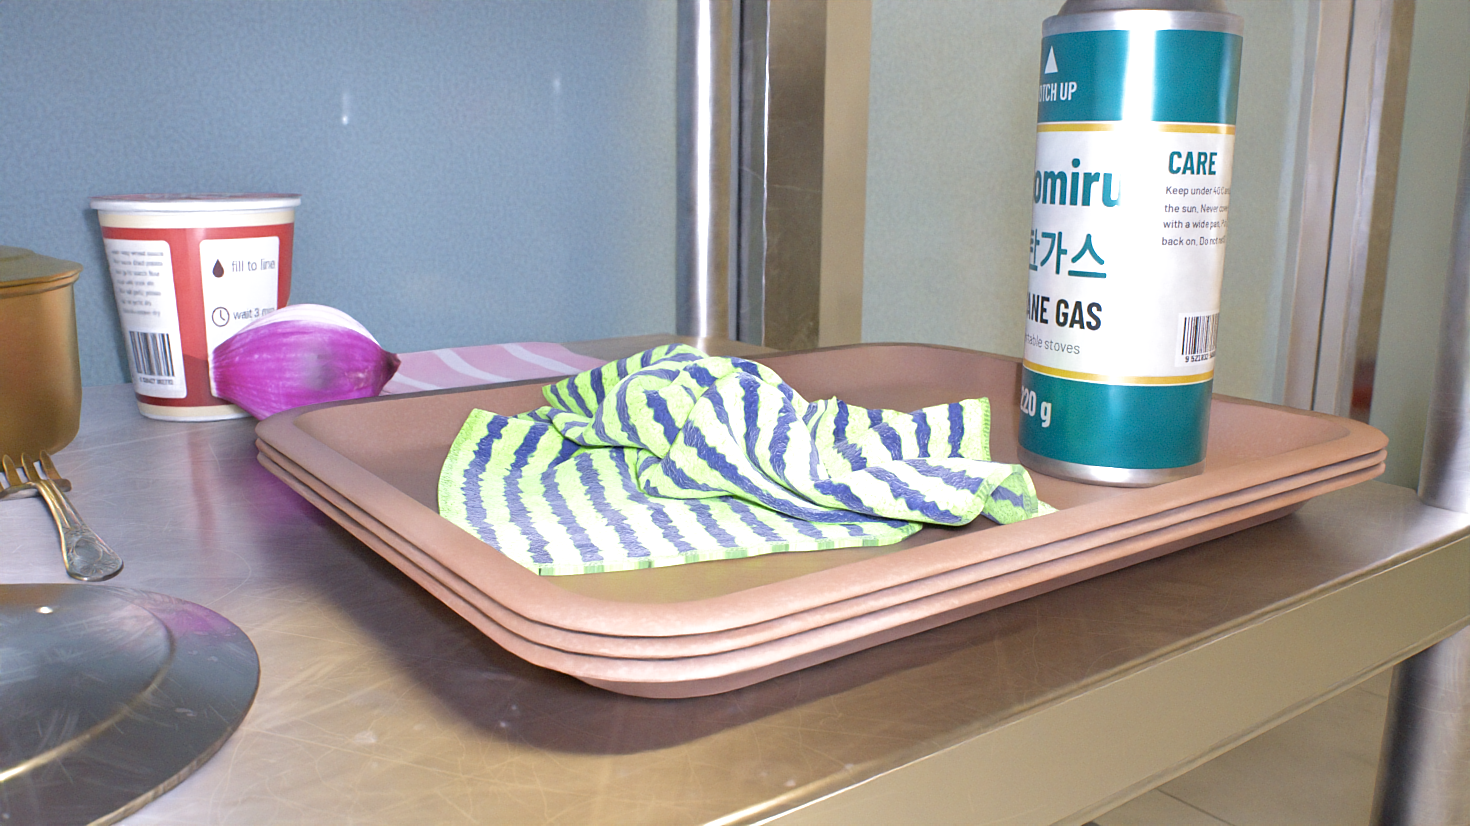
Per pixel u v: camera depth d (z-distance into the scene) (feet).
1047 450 1.499
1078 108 1.402
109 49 12.022
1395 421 7.985
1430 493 1.562
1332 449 1.396
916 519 1.191
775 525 1.266
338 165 11.196
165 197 1.872
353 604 1.174
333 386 1.743
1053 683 1.014
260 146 13.069
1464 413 1.510
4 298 1.578
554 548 1.176
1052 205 1.453
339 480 1.217
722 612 0.877
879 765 0.883
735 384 1.322
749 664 0.881
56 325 1.686
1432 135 7.578
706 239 2.887
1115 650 1.083
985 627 1.135
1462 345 1.504
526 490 1.386
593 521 1.268
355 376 1.766
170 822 0.783
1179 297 1.408
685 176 2.870
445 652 1.064
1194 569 1.300
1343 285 5.309
